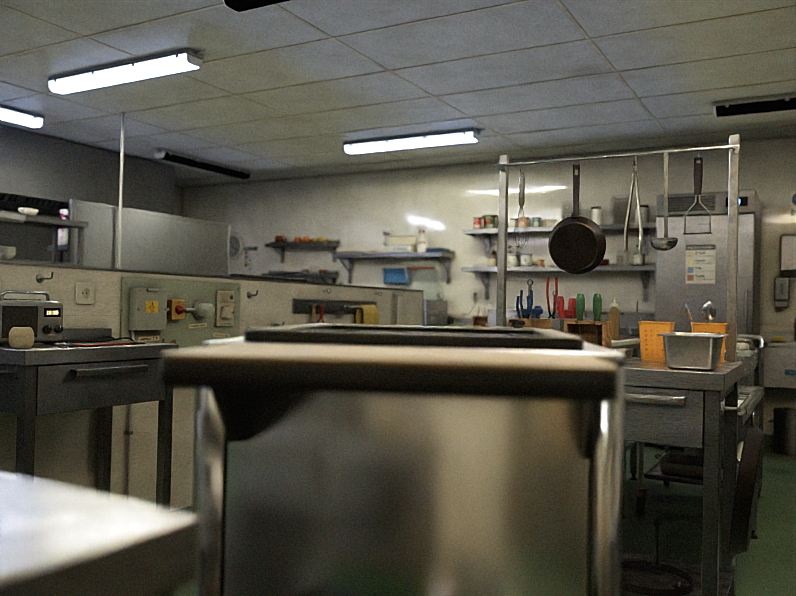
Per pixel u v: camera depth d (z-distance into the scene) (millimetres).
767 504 4205
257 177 8565
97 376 2586
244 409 1058
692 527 3714
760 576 3034
